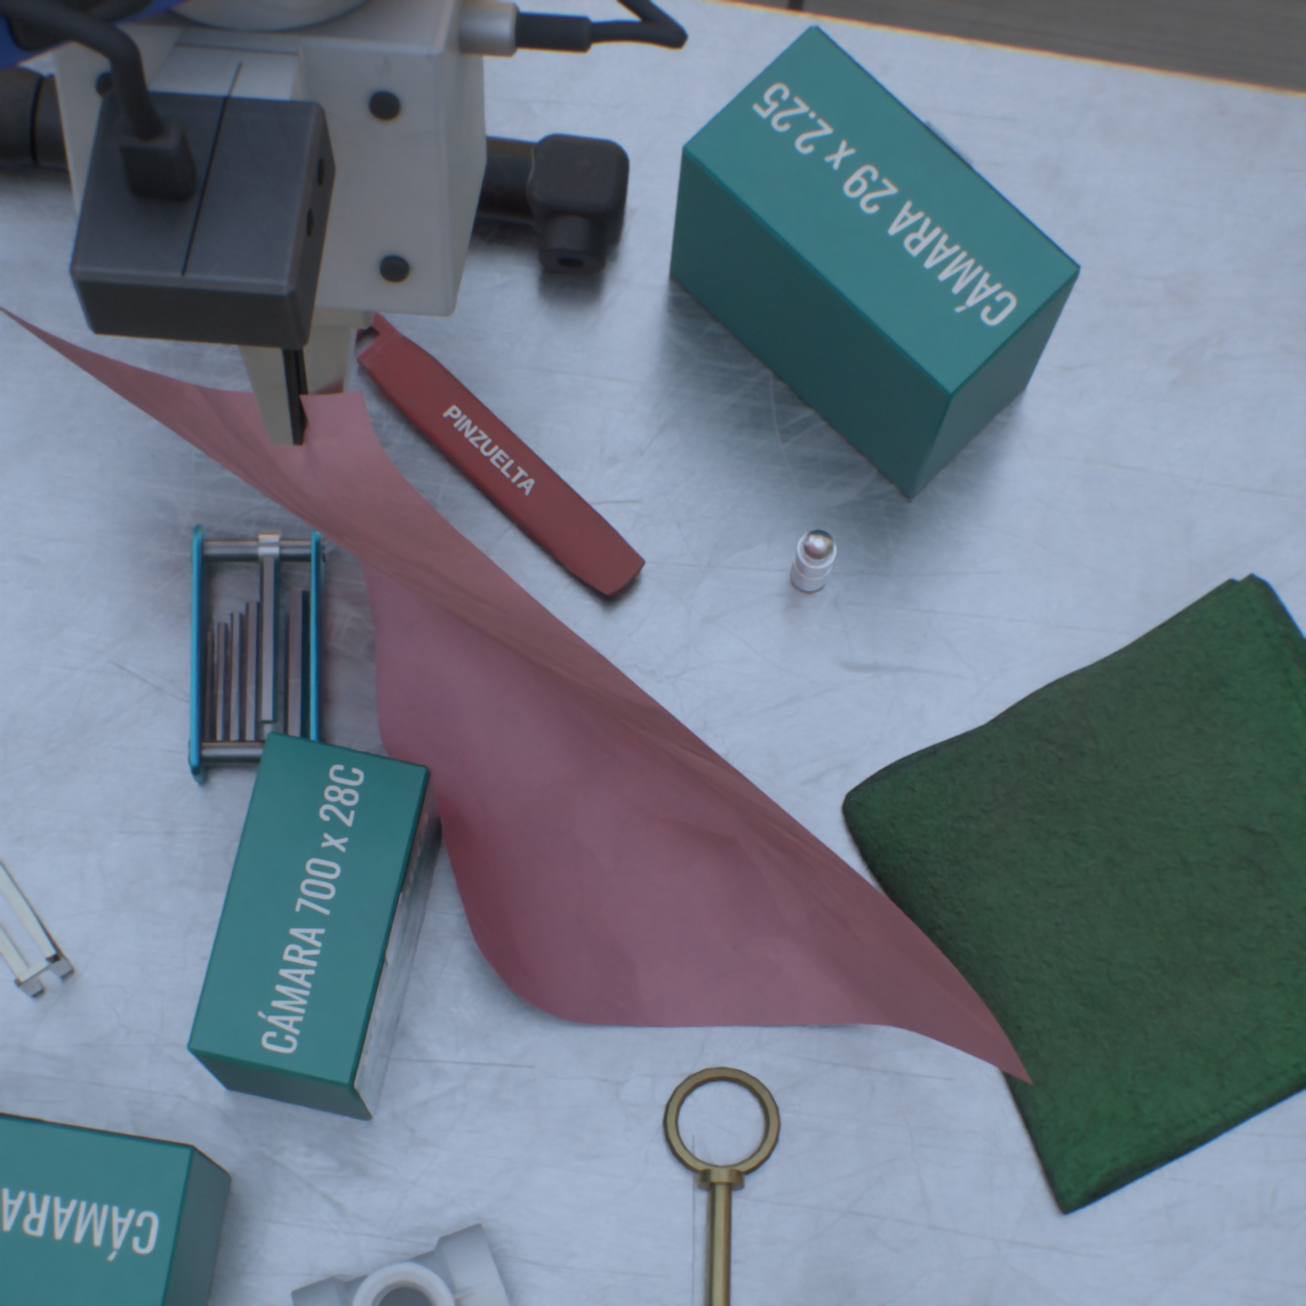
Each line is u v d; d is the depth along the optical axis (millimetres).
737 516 984
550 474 979
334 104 639
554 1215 943
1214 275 1002
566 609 977
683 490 985
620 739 935
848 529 984
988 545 984
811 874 901
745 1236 943
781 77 904
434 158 647
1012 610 980
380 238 664
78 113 648
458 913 959
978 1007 882
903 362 894
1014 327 891
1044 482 988
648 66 1011
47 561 977
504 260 998
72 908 957
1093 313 999
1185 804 961
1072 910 955
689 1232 943
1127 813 961
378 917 857
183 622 974
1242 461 991
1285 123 1012
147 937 956
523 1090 949
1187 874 957
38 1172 842
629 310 995
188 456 984
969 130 1009
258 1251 939
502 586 753
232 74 617
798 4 1959
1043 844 958
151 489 981
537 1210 943
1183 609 977
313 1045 850
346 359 714
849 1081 952
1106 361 996
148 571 977
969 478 988
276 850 859
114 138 583
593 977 953
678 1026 953
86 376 988
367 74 633
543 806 963
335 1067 849
